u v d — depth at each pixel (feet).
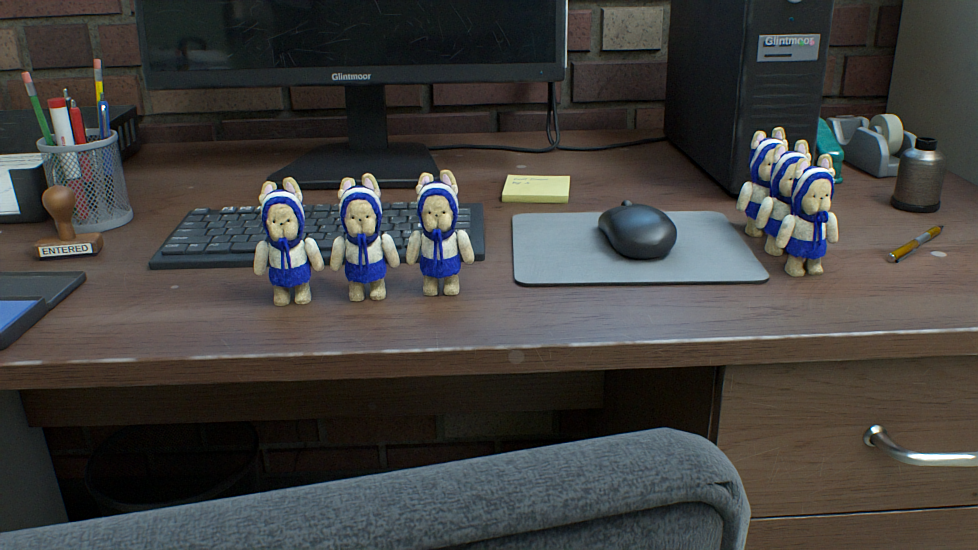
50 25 3.975
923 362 2.241
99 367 2.076
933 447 2.357
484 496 0.703
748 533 2.454
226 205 3.195
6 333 2.127
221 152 3.946
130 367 2.079
